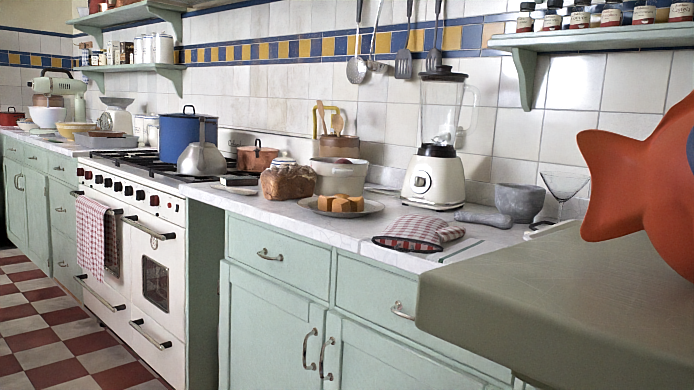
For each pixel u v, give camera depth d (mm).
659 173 168
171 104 3097
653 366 129
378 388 1094
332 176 1523
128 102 3182
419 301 181
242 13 2479
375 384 1100
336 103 2056
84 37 4094
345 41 1991
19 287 3077
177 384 1852
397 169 1816
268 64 2365
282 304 1309
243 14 2473
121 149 2622
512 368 158
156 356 1968
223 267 1508
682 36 1077
